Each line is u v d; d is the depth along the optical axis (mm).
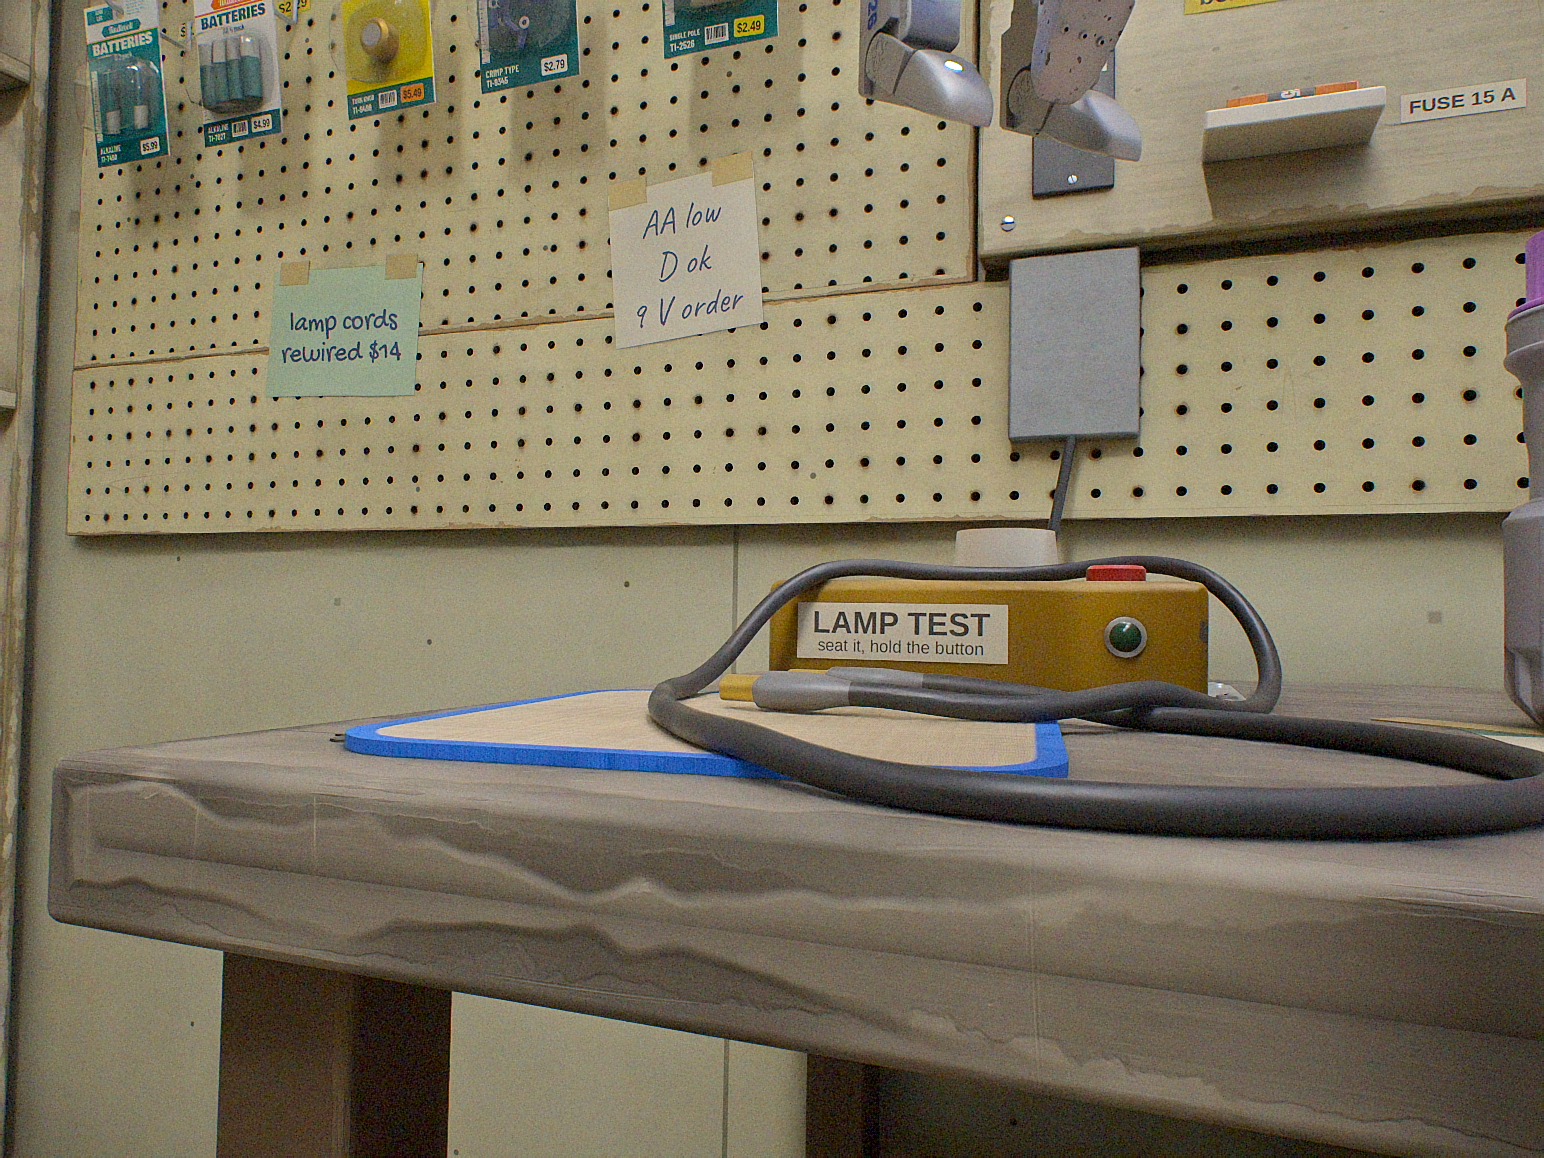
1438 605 611
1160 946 149
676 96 785
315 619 910
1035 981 155
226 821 213
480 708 321
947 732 276
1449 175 587
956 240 704
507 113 839
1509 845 161
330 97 905
